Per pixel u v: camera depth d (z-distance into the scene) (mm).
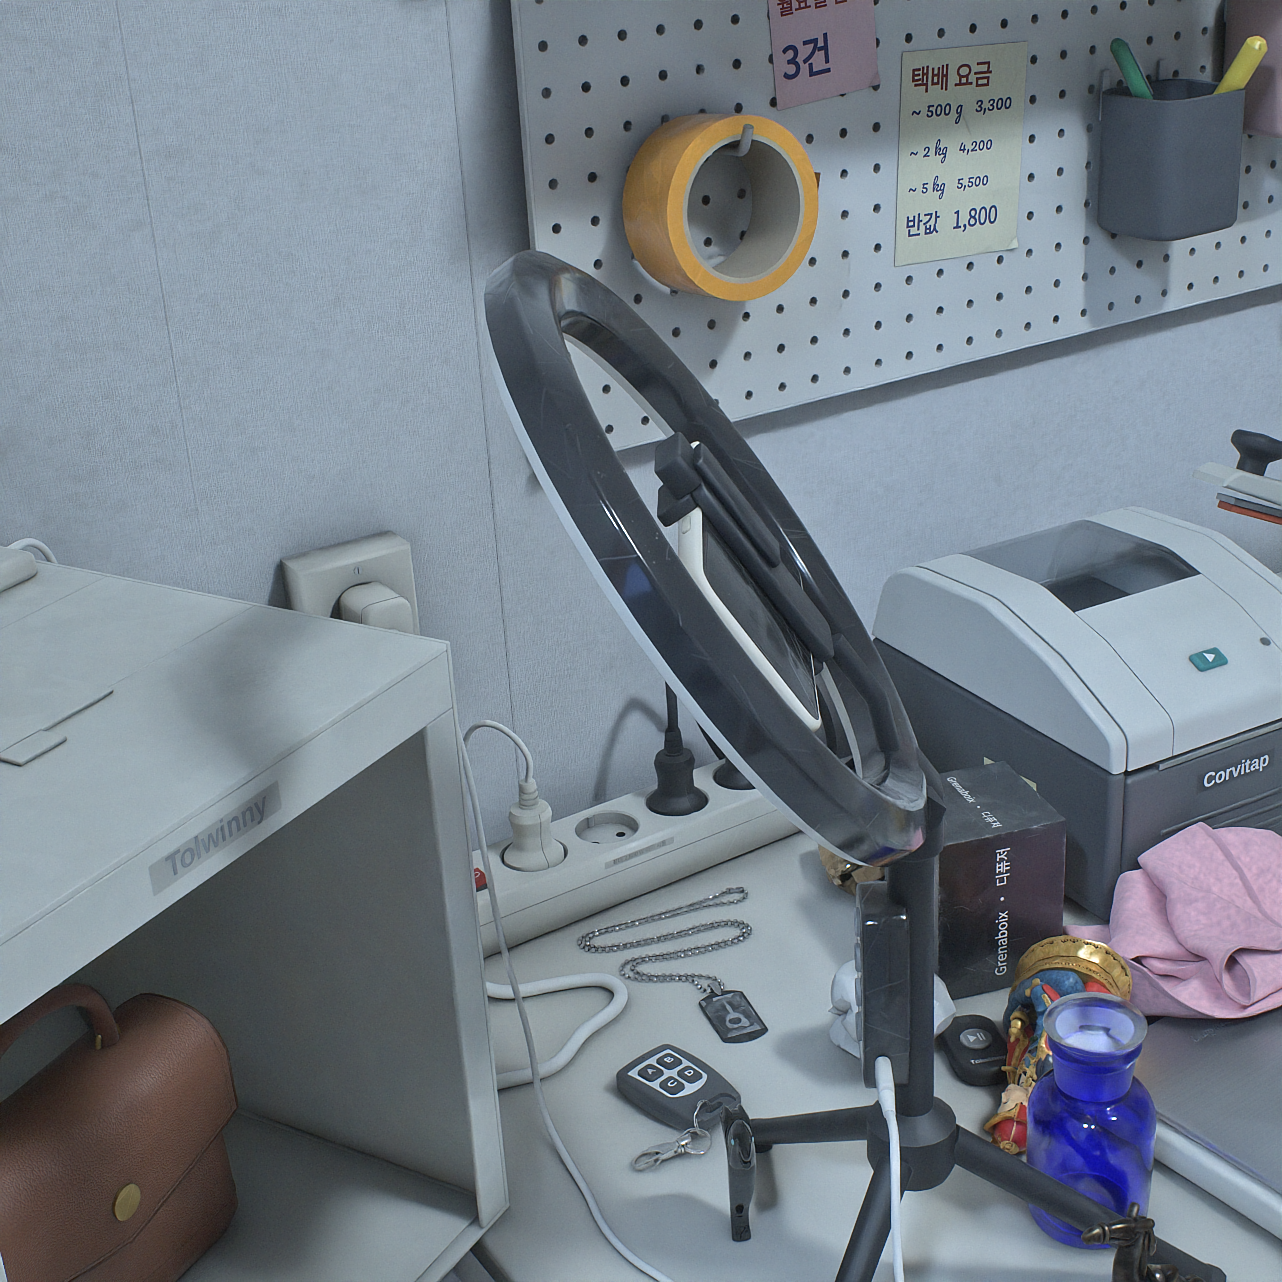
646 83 1111
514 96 1093
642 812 1222
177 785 728
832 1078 1033
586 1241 930
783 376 1228
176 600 893
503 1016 1101
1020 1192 849
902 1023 803
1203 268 1393
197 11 987
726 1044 1066
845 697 807
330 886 929
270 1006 987
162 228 1012
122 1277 871
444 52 1063
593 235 1124
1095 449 1423
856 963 805
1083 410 1404
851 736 793
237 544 1091
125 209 999
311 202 1050
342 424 1101
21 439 1009
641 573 611
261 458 1082
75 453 1026
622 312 784
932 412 1329
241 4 997
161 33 981
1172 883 1093
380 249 1080
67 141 973
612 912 1194
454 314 1116
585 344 776
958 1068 1023
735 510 720
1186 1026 1012
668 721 1208
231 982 996
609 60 1094
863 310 1245
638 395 814
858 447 1305
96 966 1050
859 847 670
